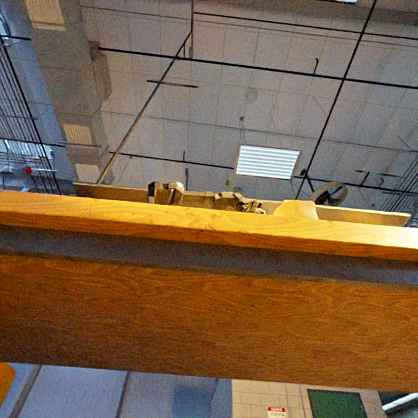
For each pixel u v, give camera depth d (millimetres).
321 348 695
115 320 633
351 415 5248
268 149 4907
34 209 405
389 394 7942
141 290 534
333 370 805
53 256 386
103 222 405
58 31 4966
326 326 608
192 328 644
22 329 693
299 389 5513
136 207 429
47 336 719
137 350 760
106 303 578
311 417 5174
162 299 555
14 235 402
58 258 389
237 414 5103
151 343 720
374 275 406
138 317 617
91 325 659
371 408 5377
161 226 405
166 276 496
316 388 5555
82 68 5473
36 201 419
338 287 497
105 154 7153
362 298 520
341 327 609
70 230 420
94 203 427
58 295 563
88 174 7171
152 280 508
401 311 548
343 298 523
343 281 398
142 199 1424
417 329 599
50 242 398
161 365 839
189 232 411
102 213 412
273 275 395
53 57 5268
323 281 400
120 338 706
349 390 5583
